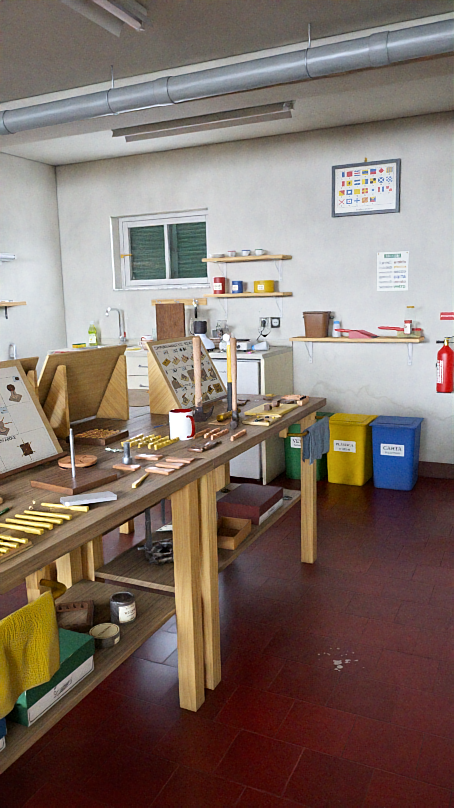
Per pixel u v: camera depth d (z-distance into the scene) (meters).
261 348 4.397
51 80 3.260
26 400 1.908
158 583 2.120
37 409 1.931
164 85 2.910
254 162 4.590
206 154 4.737
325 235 4.458
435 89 3.564
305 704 2.008
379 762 1.752
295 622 2.511
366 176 4.259
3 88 3.363
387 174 4.200
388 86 3.491
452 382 4.175
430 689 2.067
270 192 4.576
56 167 5.326
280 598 2.712
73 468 1.679
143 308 5.190
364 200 4.288
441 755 1.772
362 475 4.247
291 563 3.062
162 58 2.998
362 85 2.936
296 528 3.518
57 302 5.444
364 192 4.280
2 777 1.732
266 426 2.360
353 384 4.547
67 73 3.165
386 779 1.690
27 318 5.127
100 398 2.591
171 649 2.341
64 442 2.180
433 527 3.481
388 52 2.500
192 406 2.685
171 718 1.957
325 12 2.552
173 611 1.941
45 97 3.465
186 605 1.931
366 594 2.729
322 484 4.317
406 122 4.114
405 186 4.180
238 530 2.572
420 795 1.634
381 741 1.834
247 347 4.364
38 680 1.156
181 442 2.136
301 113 3.970
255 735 1.872
